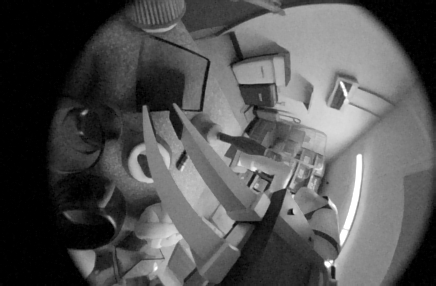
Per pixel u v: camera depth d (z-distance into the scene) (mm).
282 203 60
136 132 81
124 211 63
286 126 1890
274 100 1228
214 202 2039
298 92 1030
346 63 310
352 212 569
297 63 653
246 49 734
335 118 954
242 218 57
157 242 84
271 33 438
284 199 64
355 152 903
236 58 890
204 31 312
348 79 405
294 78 865
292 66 723
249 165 475
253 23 374
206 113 182
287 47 527
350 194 773
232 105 1348
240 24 353
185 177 199
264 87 1042
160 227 95
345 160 1170
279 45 543
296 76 822
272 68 708
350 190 803
